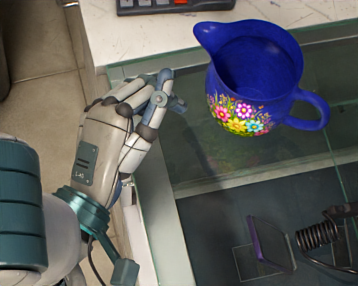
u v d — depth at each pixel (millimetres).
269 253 1211
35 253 441
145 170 907
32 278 449
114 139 763
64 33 2037
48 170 1932
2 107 1988
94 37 951
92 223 776
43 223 460
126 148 765
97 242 1874
